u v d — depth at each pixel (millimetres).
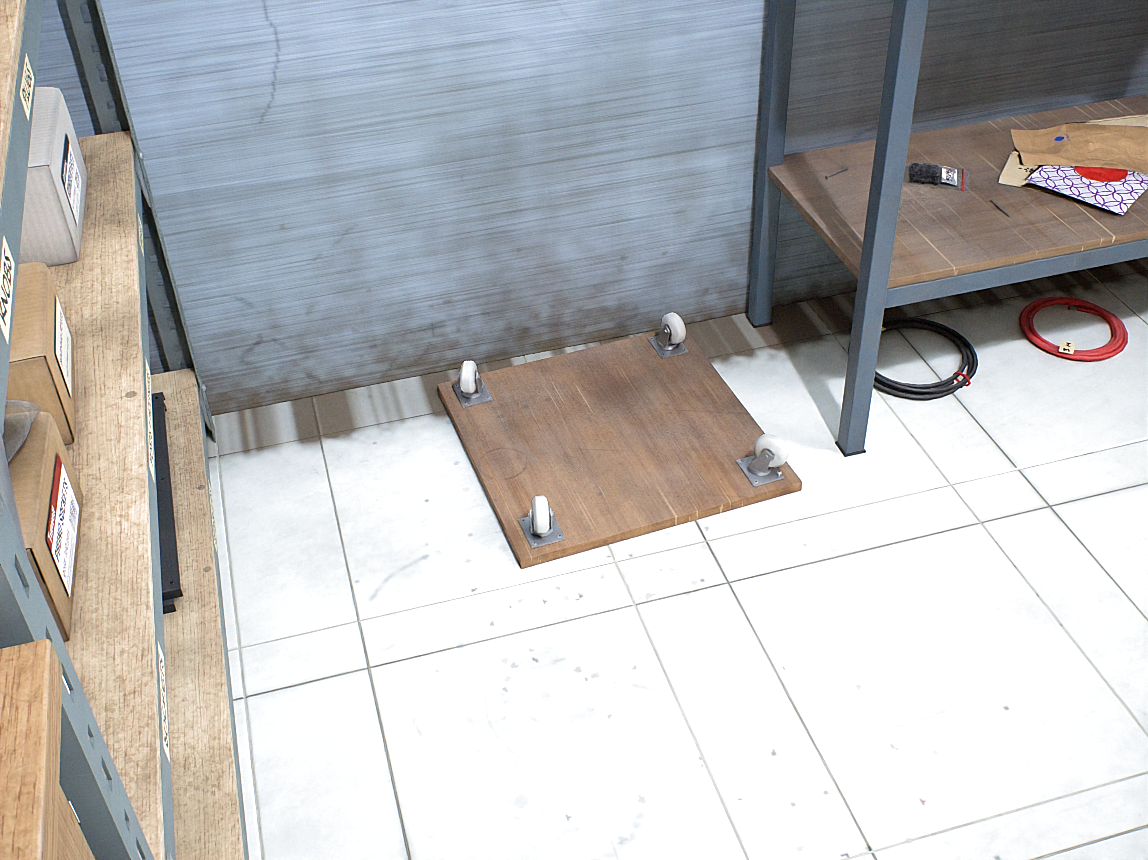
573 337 2207
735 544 1828
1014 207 1928
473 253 2050
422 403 2104
